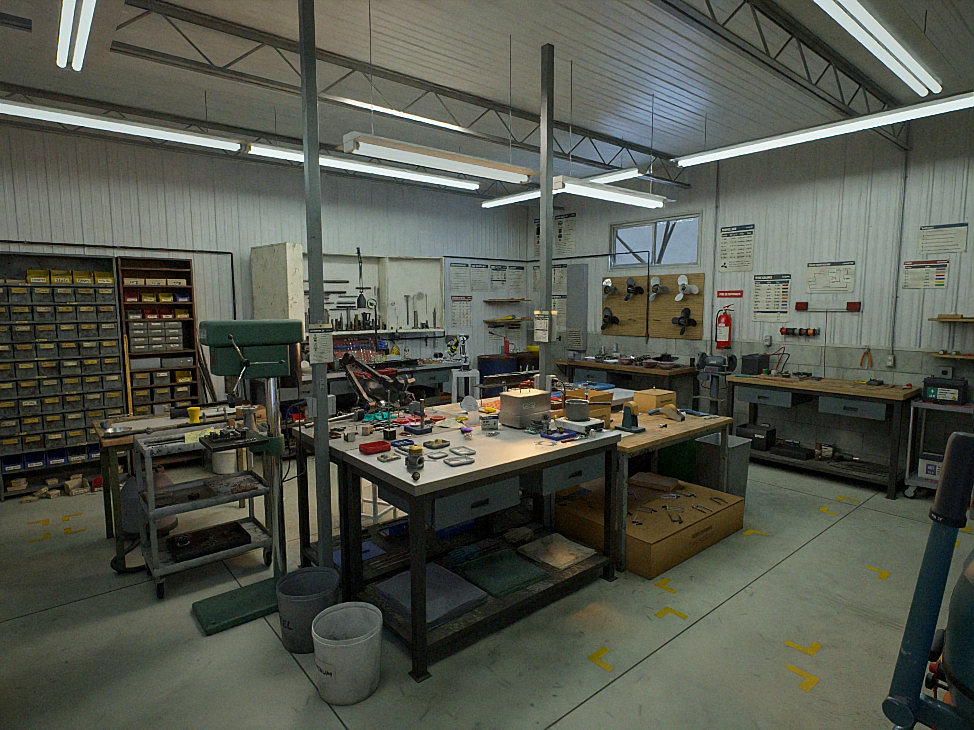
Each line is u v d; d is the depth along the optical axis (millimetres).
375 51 3555
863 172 5128
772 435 5647
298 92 3477
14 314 4576
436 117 4849
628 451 3280
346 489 2914
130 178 5248
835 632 2772
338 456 2883
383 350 7029
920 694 794
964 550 3675
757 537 3887
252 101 4446
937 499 731
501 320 7960
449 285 7736
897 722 778
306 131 2748
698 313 6467
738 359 6162
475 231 7955
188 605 3038
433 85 4096
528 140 5551
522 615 2931
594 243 7609
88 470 5199
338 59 3635
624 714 2226
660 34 3350
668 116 4843
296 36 3363
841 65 3733
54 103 4475
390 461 2666
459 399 7161
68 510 4434
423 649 2437
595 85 4138
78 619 2907
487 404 4115
